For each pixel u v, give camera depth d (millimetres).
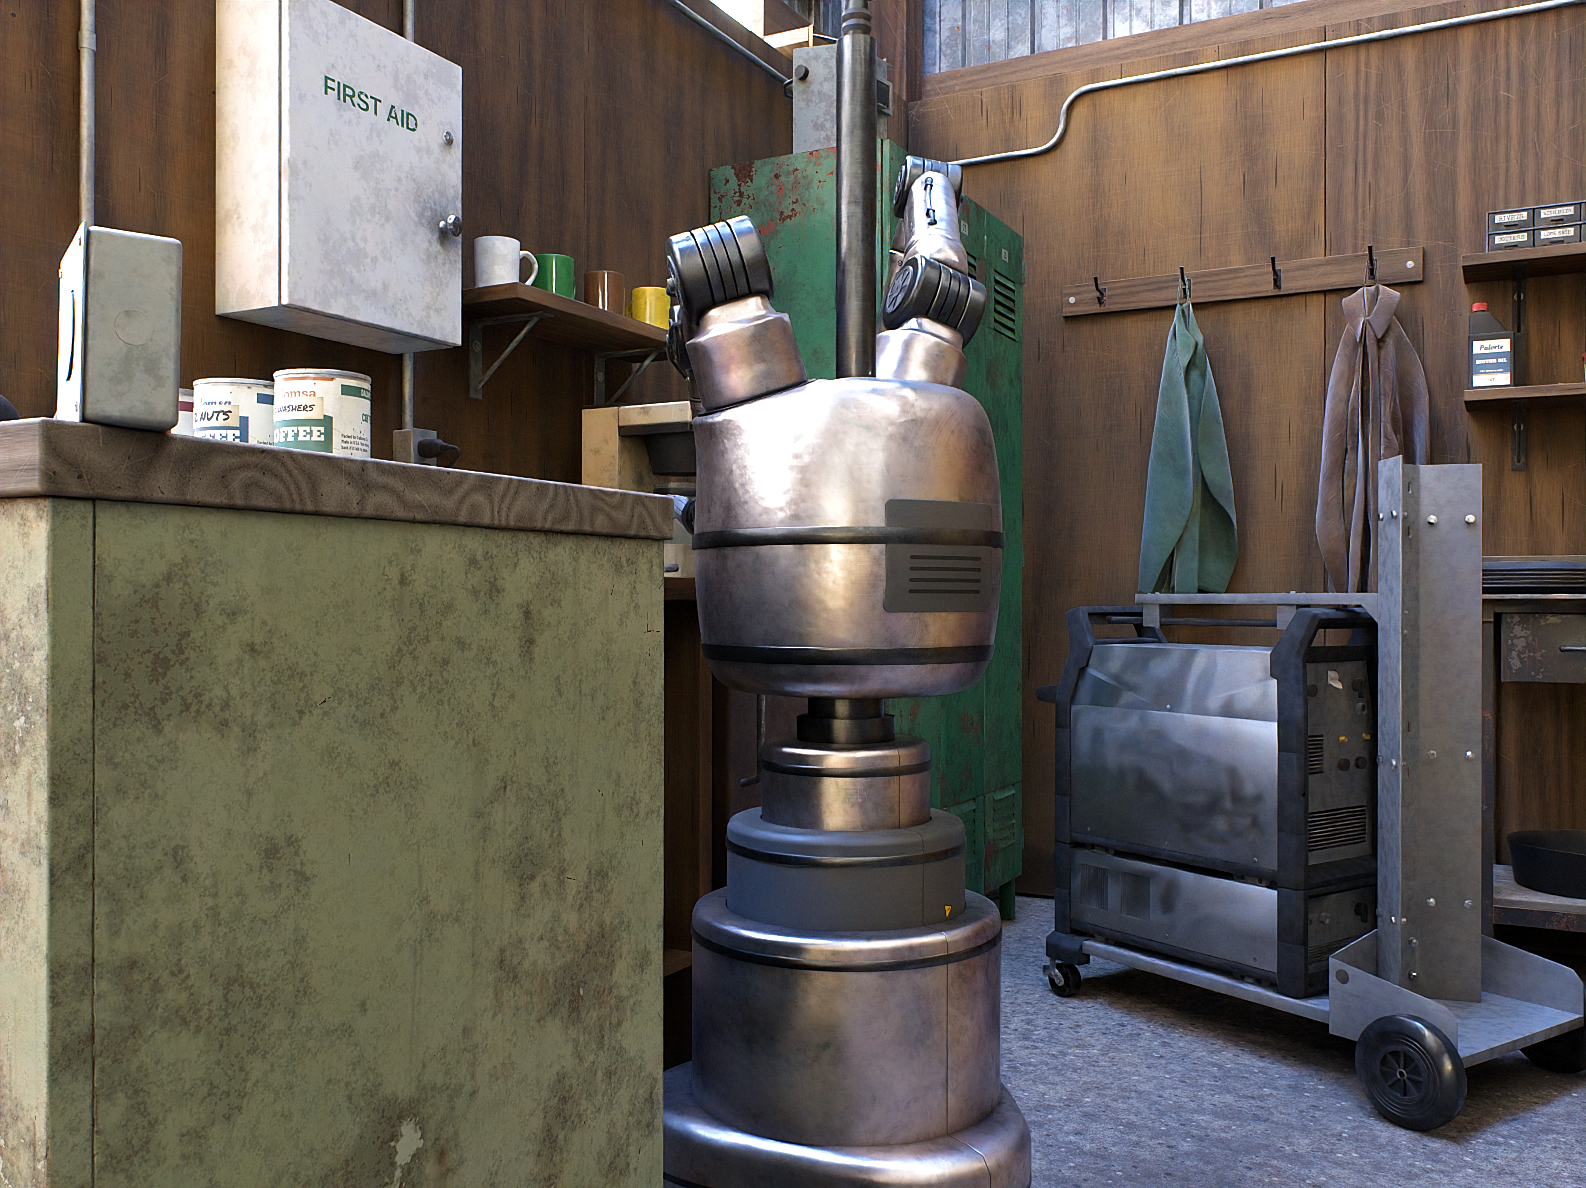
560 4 2698
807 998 1555
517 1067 1175
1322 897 2648
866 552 1546
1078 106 3982
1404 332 3569
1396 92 3579
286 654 954
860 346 1703
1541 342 3420
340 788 998
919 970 1564
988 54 4318
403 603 1054
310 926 973
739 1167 1567
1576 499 3383
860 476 1548
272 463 933
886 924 1598
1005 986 3114
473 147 2474
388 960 1040
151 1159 860
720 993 1624
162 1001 867
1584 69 3377
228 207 1970
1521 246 3277
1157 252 3873
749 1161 1561
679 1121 1630
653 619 1360
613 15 2857
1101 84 3930
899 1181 1499
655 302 2736
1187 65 3834
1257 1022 2850
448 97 2199
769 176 3115
